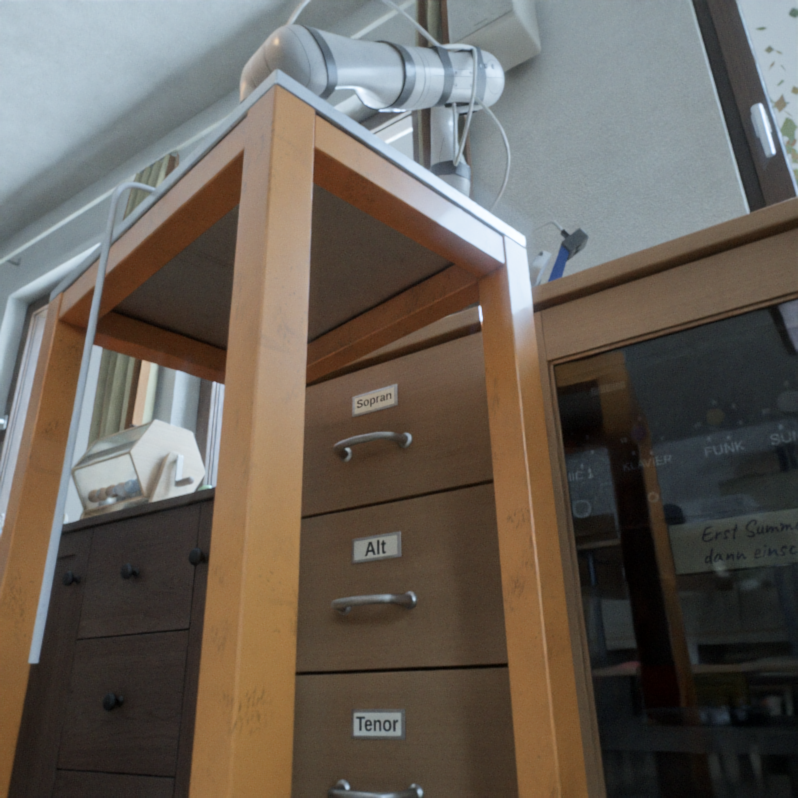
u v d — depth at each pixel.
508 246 0.704
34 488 0.703
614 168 1.607
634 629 1.046
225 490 0.416
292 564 0.403
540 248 1.654
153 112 2.847
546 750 0.524
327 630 0.894
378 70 0.943
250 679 0.363
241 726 0.352
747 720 0.703
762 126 1.456
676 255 0.774
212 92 2.759
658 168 1.541
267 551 0.394
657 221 1.500
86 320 0.776
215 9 2.424
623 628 1.007
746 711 0.698
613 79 1.691
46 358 0.756
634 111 1.626
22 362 3.241
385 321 0.807
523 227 1.704
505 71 1.913
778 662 0.953
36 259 3.321
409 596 0.832
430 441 0.897
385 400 0.961
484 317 0.693
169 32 2.505
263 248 0.465
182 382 2.363
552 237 1.645
